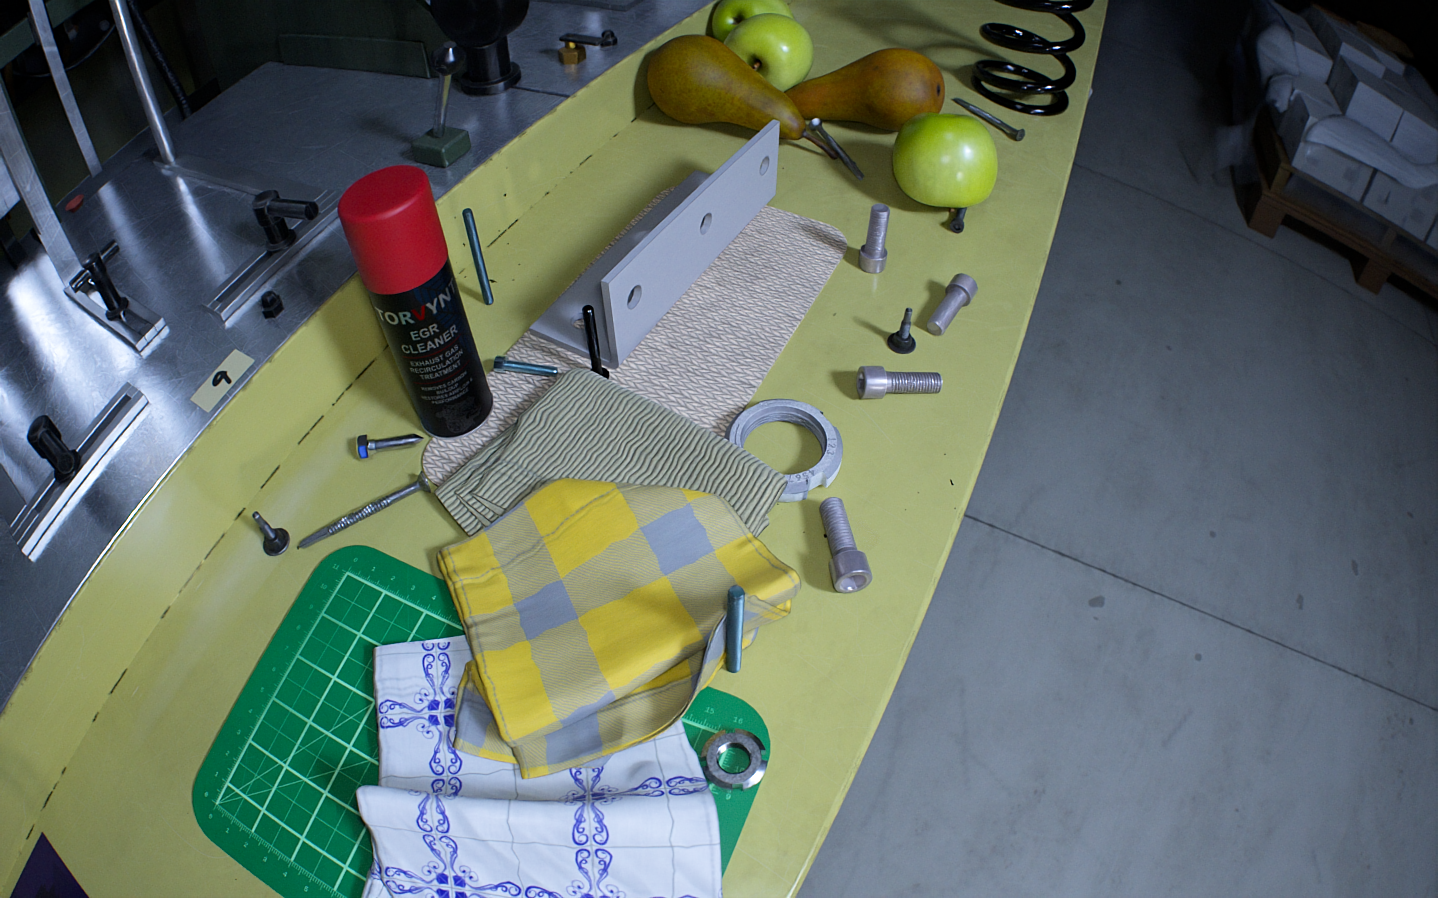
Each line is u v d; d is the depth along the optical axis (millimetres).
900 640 350
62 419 347
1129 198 1950
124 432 341
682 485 379
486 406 416
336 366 423
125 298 397
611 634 322
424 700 318
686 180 551
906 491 400
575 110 542
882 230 477
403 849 264
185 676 321
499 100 533
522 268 502
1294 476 1371
